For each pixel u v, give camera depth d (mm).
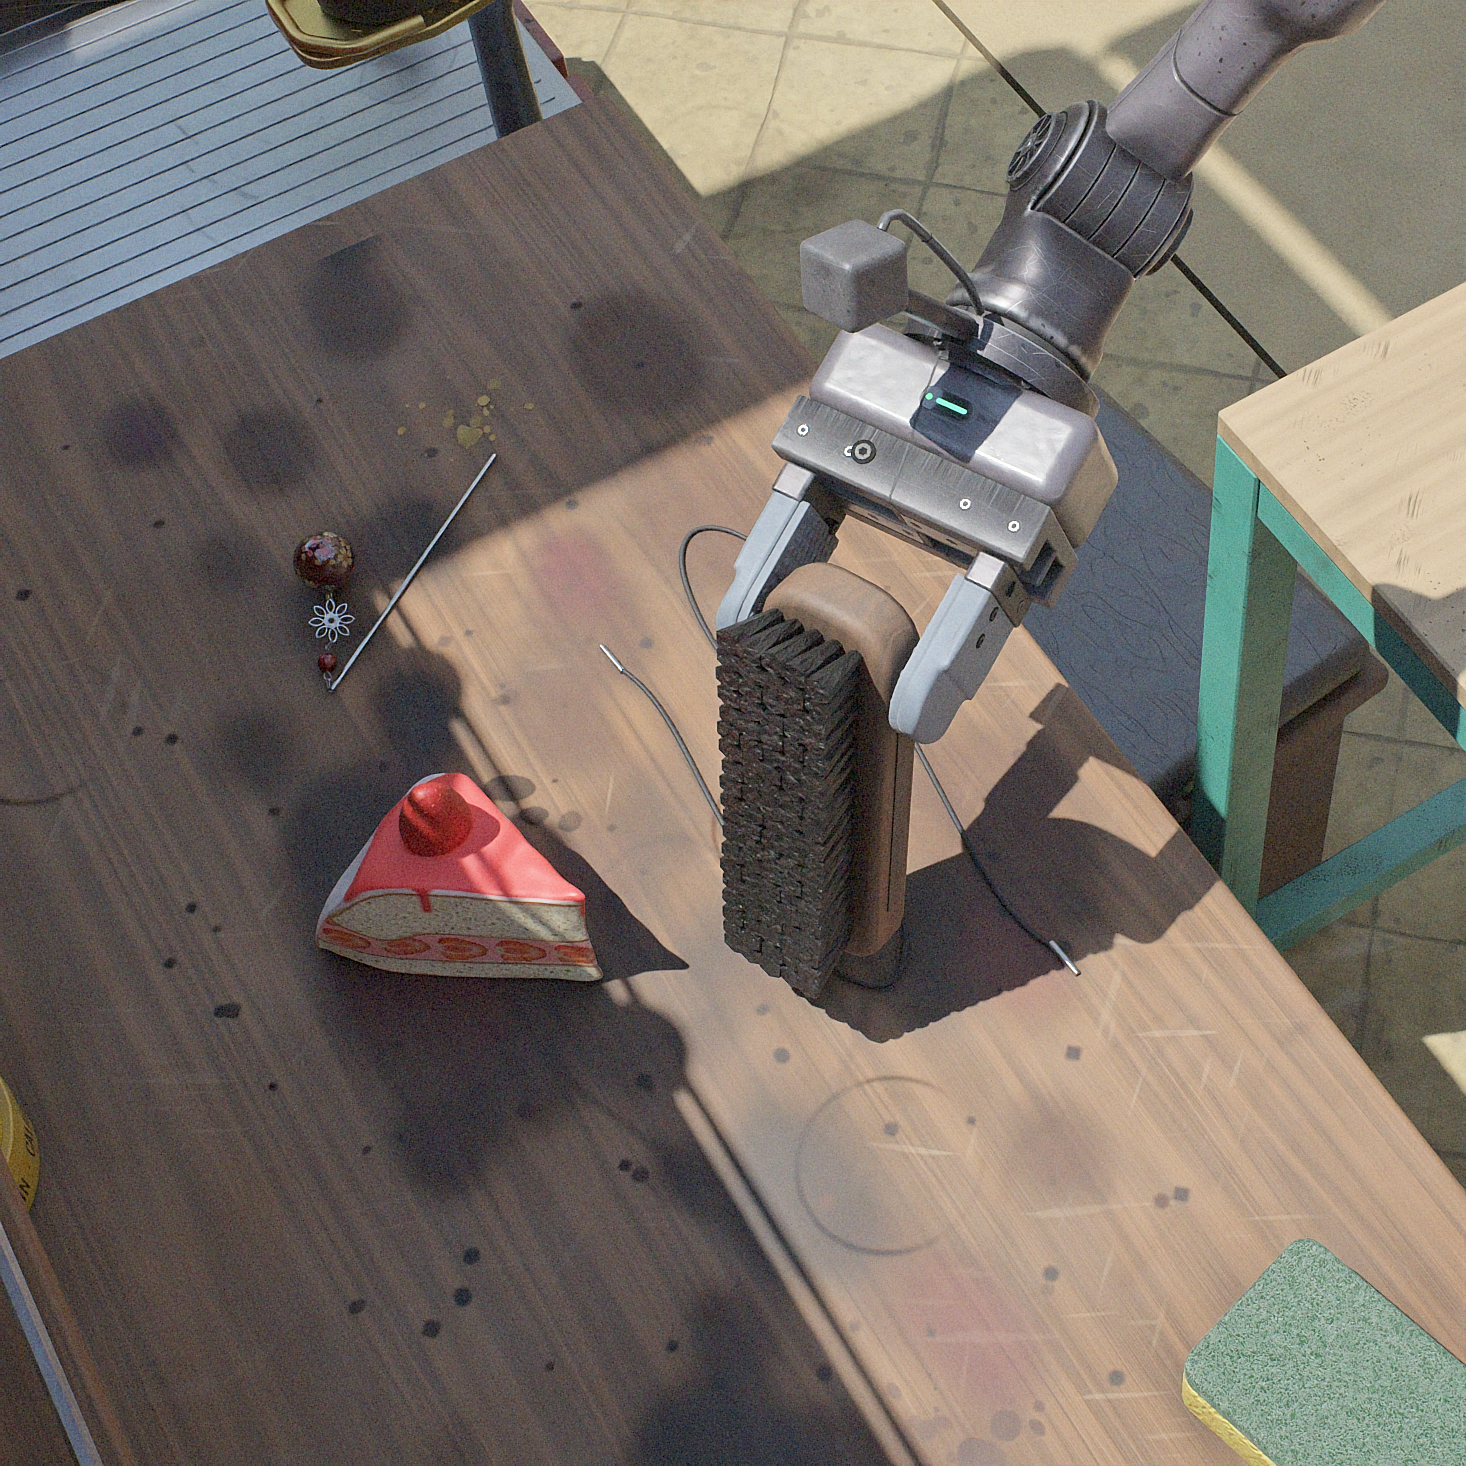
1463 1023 1737
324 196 1743
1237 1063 909
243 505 1066
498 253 1144
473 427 1086
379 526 1057
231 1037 926
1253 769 1409
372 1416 845
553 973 928
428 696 1008
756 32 2317
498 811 903
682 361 1104
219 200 1747
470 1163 895
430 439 1083
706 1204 884
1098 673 1538
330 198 1745
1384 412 1169
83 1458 592
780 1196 885
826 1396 845
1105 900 948
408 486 1069
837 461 805
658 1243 877
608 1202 886
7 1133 871
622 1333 859
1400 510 1137
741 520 1053
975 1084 907
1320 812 1723
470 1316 864
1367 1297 826
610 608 1030
